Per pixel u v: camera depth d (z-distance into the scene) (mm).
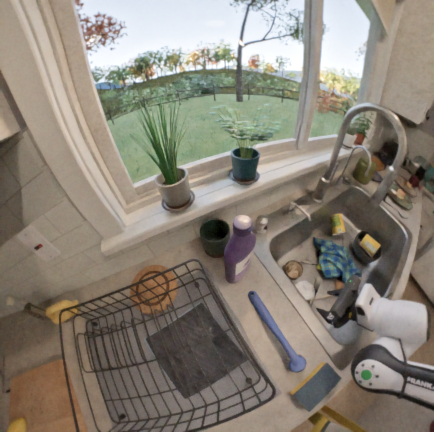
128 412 150
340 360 212
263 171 473
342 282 541
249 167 373
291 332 297
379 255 521
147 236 353
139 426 127
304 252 672
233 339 303
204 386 223
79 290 382
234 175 418
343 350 227
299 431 338
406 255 343
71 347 243
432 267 574
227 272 350
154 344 293
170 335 311
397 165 235
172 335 296
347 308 287
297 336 287
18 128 93
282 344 258
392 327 139
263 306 338
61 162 175
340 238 696
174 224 371
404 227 432
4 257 161
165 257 470
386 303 187
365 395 364
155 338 304
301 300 347
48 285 303
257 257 449
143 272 423
